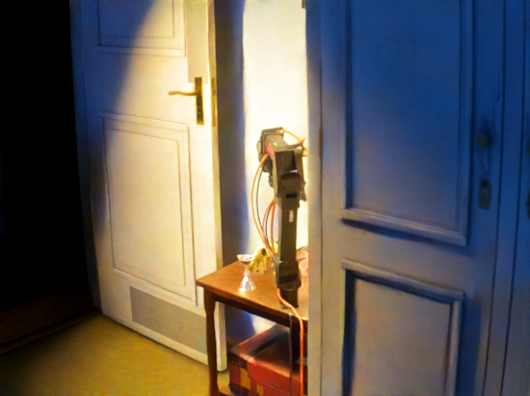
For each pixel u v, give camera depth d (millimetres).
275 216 2920
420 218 1749
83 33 3280
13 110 4112
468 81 1587
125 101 3163
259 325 3099
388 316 1866
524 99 1515
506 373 1664
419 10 1641
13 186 4284
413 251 1784
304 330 2334
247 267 2502
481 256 1659
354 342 1956
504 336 1652
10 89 4095
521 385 1641
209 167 2892
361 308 1920
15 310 3672
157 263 3215
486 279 1661
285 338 2760
